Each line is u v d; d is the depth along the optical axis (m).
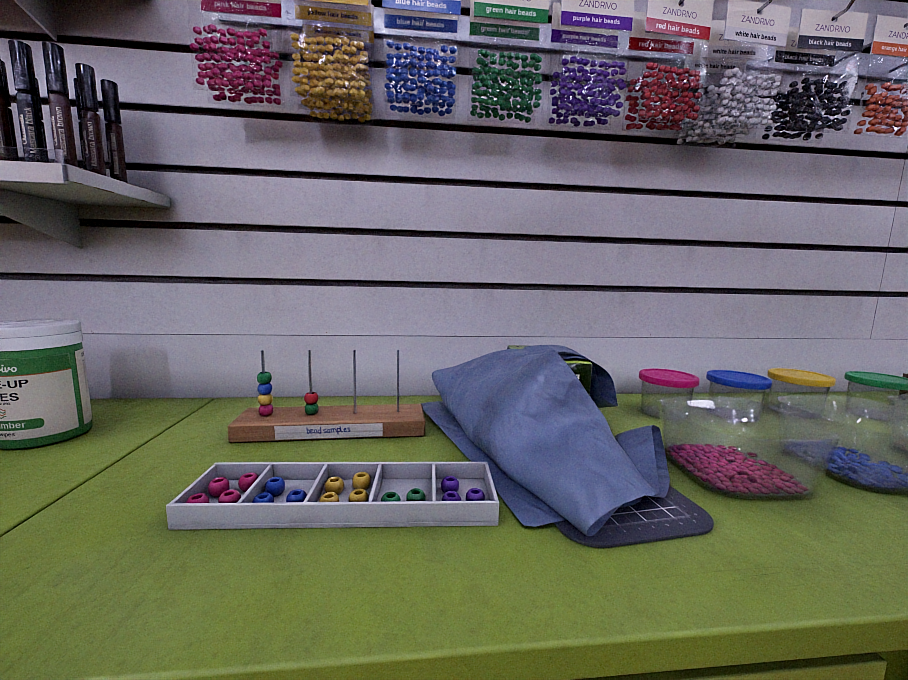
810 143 0.642
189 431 0.475
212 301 0.584
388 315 0.615
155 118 0.539
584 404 0.378
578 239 0.640
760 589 0.253
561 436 0.359
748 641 0.225
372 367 0.625
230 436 0.444
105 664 0.196
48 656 0.199
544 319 0.642
